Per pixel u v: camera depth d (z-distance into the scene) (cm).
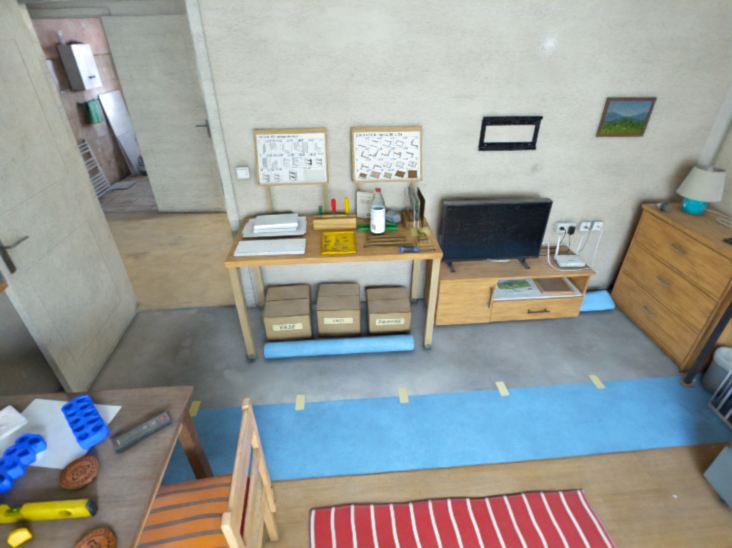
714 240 223.4
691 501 178.6
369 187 266.4
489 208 251.9
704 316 229.8
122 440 121.2
